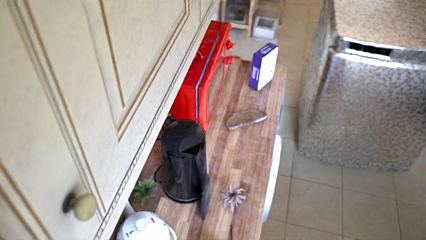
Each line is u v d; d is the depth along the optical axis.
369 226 2.132
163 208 1.185
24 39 0.327
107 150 0.545
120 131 0.590
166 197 1.214
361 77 1.881
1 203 0.350
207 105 1.287
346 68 1.873
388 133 2.112
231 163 1.317
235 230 1.135
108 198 0.584
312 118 2.201
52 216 0.427
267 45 1.534
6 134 0.325
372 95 1.940
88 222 0.527
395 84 1.860
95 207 0.456
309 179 2.358
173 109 1.315
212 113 1.442
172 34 0.779
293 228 2.116
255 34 3.474
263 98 1.563
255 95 1.576
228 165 1.311
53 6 0.356
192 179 1.111
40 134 0.374
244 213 1.177
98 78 0.475
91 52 0.444
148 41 0.631
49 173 0.404
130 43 0.557
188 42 0.900
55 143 0.404
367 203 2.240
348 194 2.283
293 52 3.338
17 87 0.327
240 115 1.469
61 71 0.390
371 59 1.821
